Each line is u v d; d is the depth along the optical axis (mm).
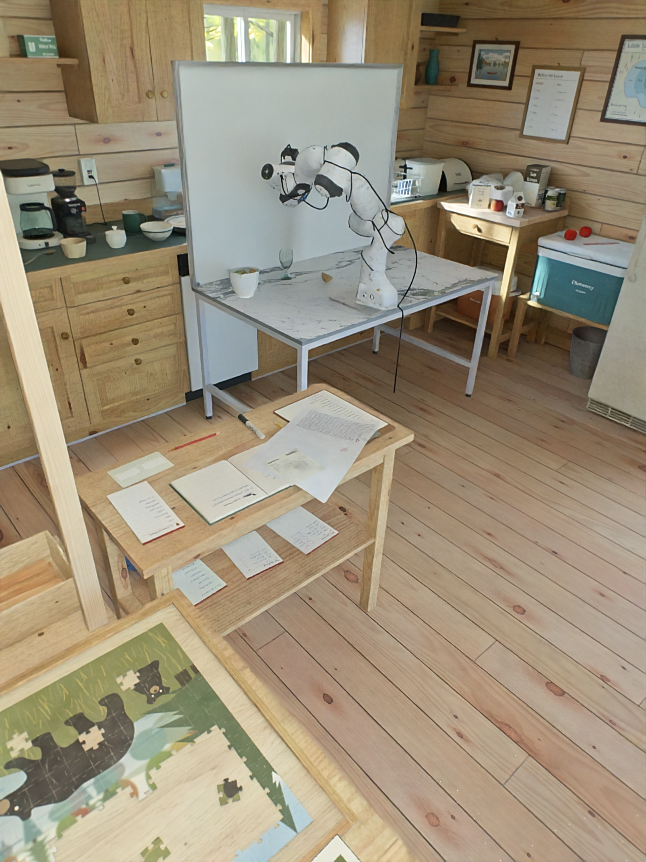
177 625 1214
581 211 3765
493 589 2290
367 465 1768
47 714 1044
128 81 2648
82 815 910
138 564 1306
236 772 973
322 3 3446
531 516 2658
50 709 1052
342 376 3729
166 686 1096
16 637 1298
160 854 870
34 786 943
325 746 1756
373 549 2012
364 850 890
